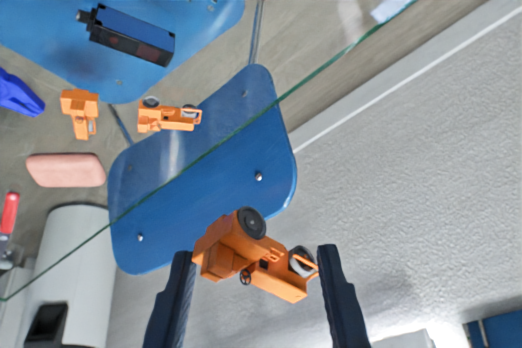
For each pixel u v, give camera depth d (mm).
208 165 726
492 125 1198
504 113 1186
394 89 1487
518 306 1001
